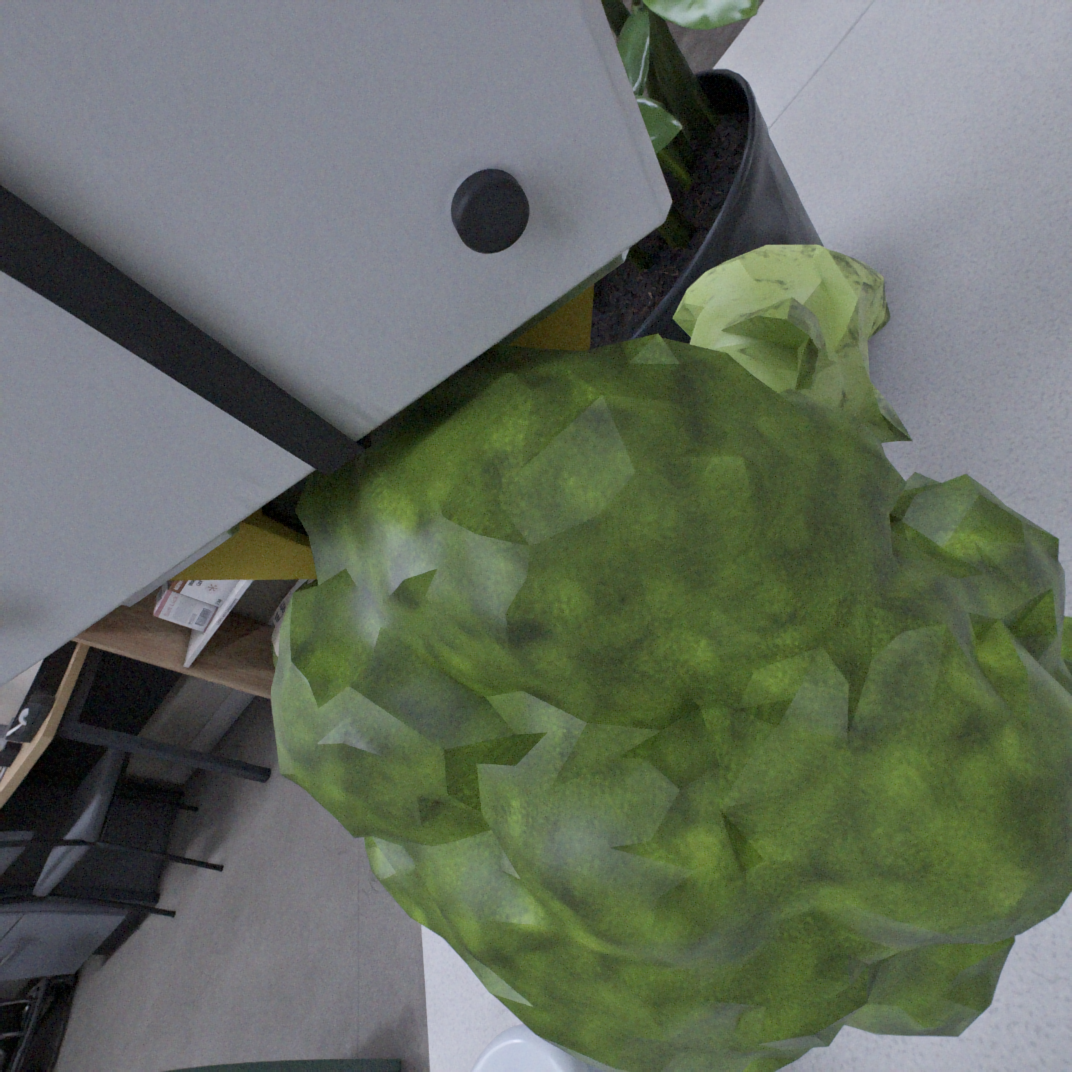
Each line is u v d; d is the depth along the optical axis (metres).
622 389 0.069
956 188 0.351
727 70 0.297
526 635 0.071
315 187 0.050
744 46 0.578
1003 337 0.299
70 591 0.072
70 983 3.331
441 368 0.067
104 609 0.076
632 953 0.079
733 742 0.076
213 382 0.058
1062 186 0.309
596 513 0.066
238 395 0.060
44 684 2.417
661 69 0.302
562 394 0.070
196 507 0.070
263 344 0.058
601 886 0.076
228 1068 1.308
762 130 0.273
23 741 2.342
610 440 0.067
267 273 0.054
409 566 0.076
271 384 0.060
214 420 0.062
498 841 0.085
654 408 0.068
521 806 0.082
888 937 0.079
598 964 0.084
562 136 0.054
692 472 0.067
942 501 0.094
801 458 0.072
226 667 2.649
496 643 0.073
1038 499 0.262
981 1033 0.215
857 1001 0.087
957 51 0.392
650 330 0.267
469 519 0.069
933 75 0.397
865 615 0.074
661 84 0.290
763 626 0.070
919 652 0.074
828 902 0.078
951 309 0.324
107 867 3.064
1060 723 0.075
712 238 0.257
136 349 0.054
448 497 0.071
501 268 0.061
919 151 0.381
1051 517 0.256
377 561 0.083
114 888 3.029
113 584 0.074
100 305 0.050
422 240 0.056
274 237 0.052
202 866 2.622
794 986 0.084
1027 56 0.355
